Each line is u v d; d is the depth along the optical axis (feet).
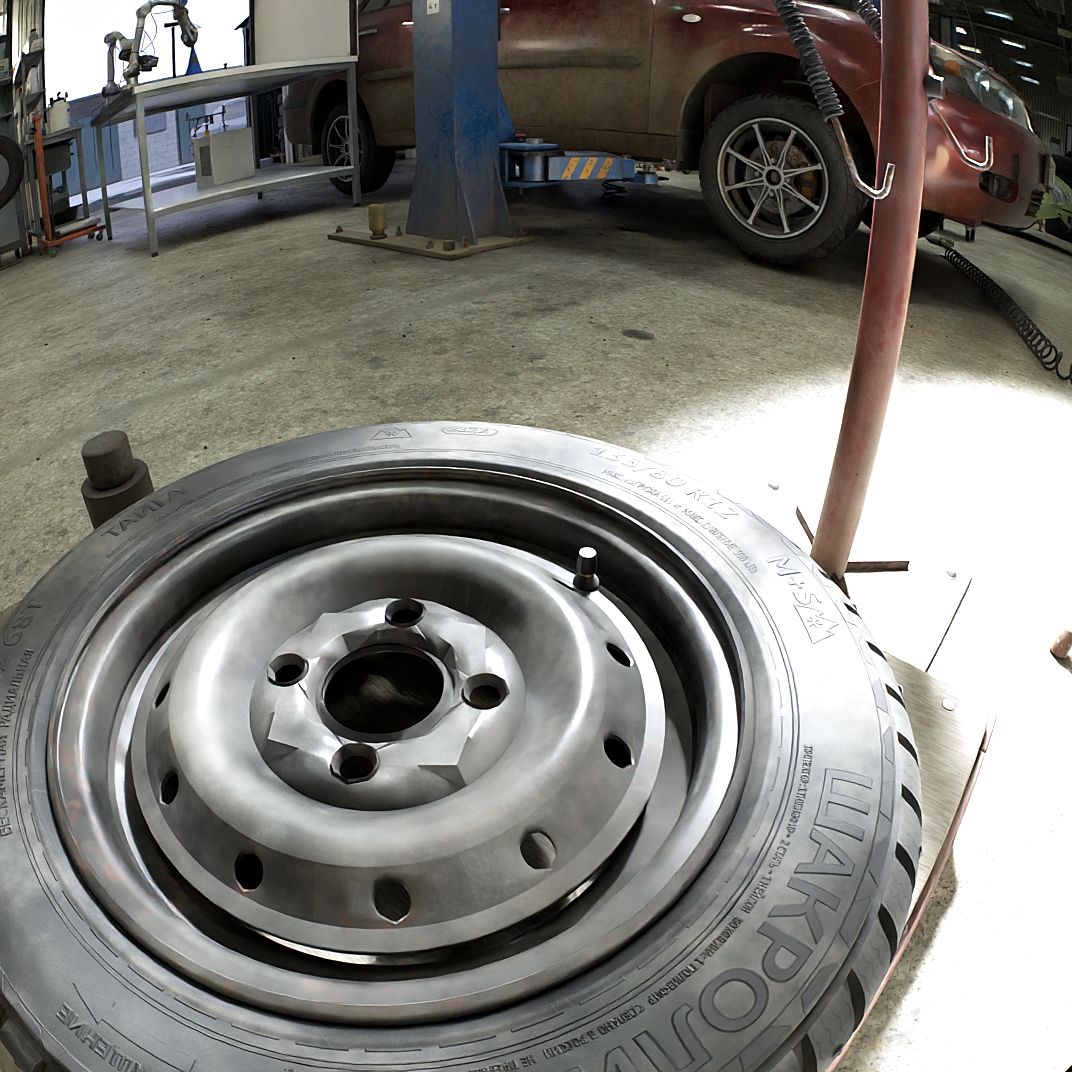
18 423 3.958
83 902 0.618
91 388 4.362
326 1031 0.543
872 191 1.620
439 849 0.766
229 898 0.742
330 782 0.885
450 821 0.791
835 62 4.977
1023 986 1.055
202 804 0.806
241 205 13.167
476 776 0.927
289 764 0.913
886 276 1.798
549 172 7.186
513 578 1.190
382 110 10.077
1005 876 1.354
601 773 0.890
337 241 8.102
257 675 1.080
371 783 0.885
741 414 3.683
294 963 0.725
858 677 0.921
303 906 0.732
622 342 4.612
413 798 0.887
